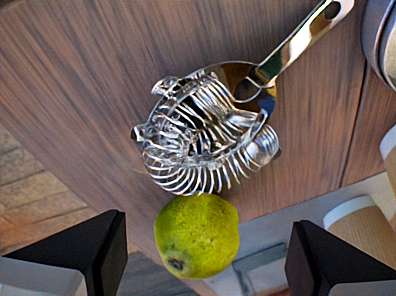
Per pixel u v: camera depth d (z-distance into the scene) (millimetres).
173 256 255
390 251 359
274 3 171
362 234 381
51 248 81
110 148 237
